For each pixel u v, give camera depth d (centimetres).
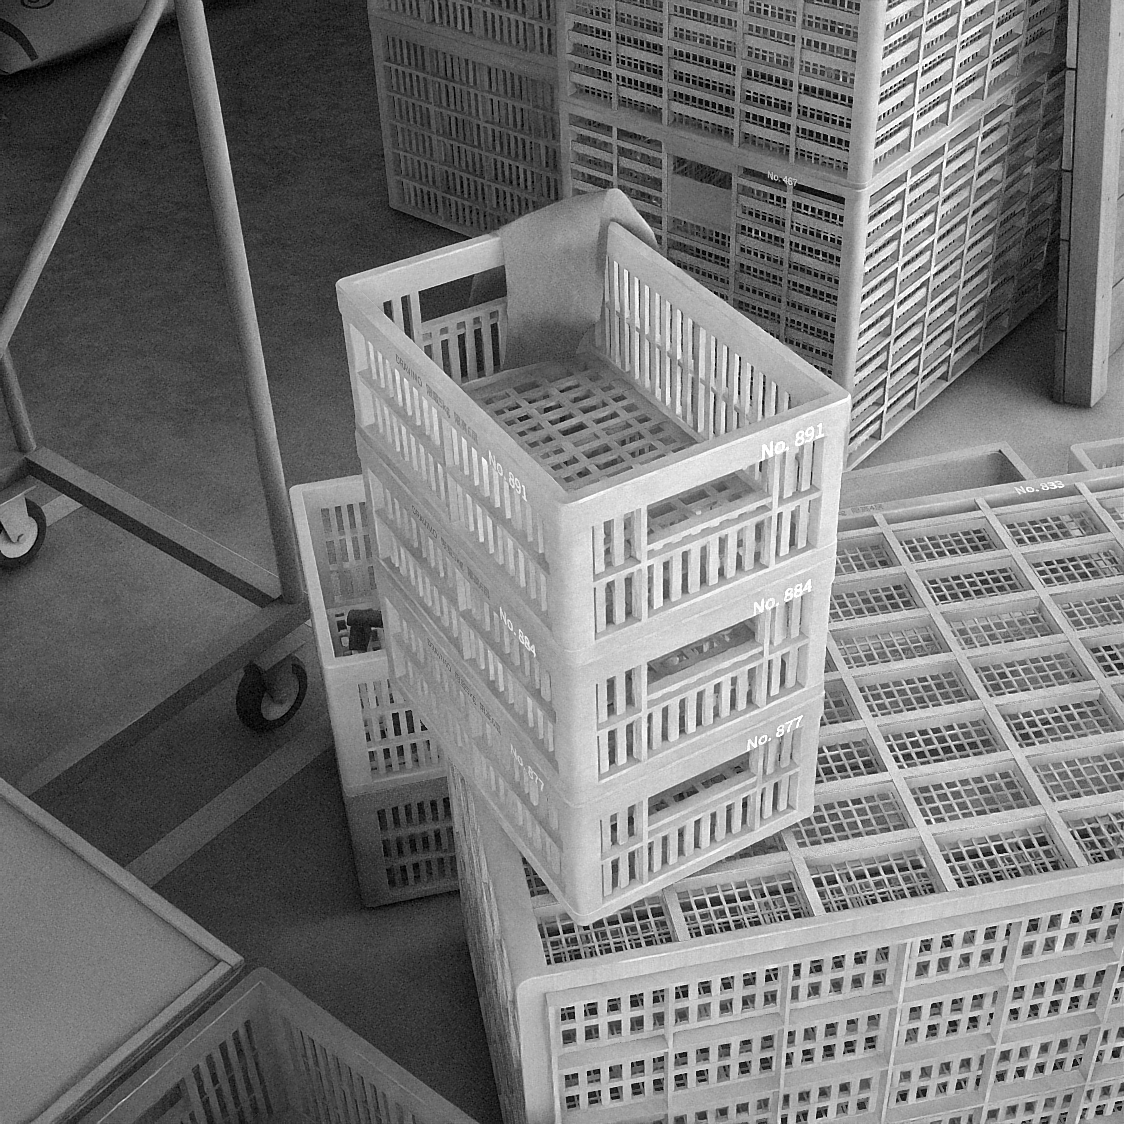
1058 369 244.4
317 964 172.6
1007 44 221.7
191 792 192.4
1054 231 260.8
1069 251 234.0
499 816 119.4
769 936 112.6
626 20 217.4
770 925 113.1
